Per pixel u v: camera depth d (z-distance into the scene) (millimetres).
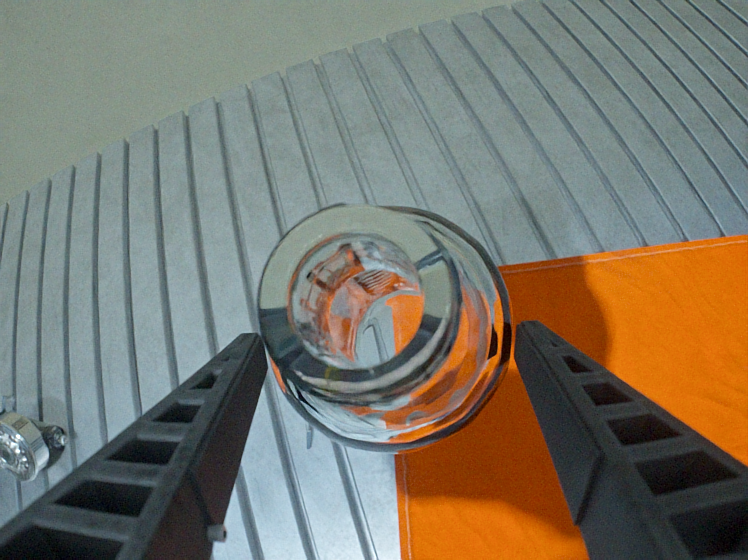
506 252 437
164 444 70
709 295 379
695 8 540
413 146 506
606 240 422
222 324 461
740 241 391
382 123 543
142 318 481
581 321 396
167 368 452
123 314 488
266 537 371
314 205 497
